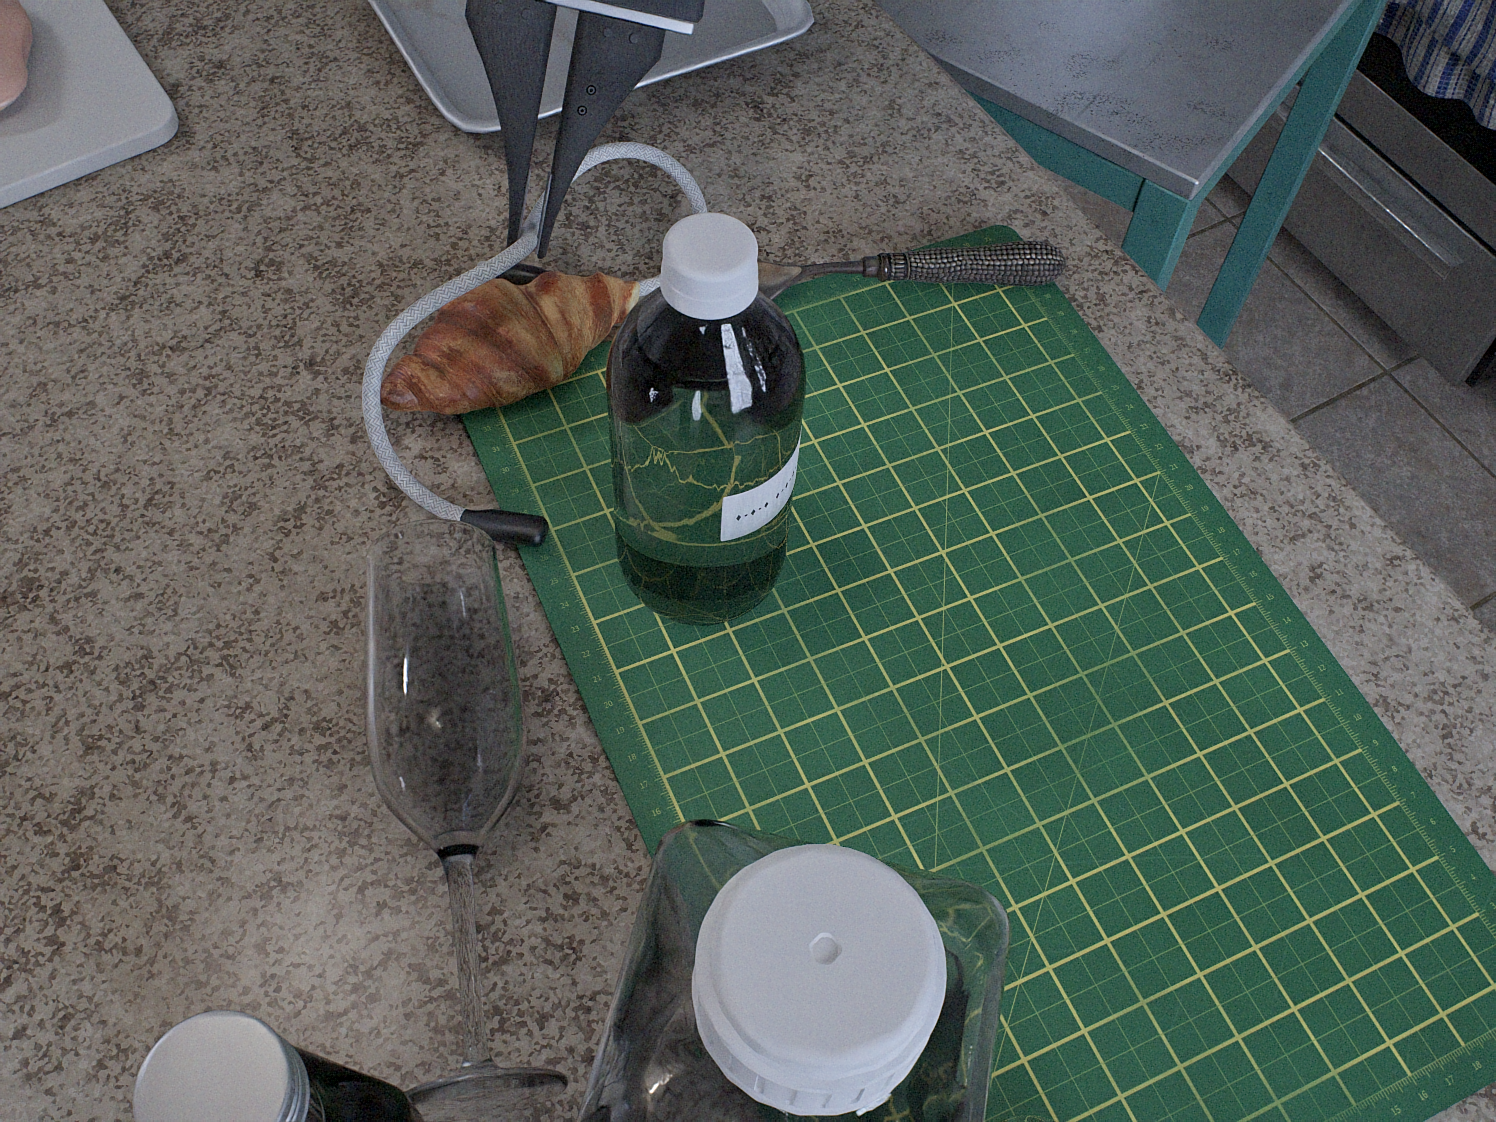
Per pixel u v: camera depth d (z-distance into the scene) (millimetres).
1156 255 912
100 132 731
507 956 520
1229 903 539
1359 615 616
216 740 562
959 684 586
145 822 542
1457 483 1818
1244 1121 496
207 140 748
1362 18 1136
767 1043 279
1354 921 537
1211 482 652
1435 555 1755
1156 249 909
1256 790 566
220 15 805
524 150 619
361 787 553
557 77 782
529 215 658
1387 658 605
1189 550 627
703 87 787
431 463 639
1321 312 1972
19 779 549
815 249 722
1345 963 528
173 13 805
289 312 685
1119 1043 509
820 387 669
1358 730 582
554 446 644
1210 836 554
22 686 570
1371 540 638
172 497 623
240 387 658
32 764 552
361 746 563
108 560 605
